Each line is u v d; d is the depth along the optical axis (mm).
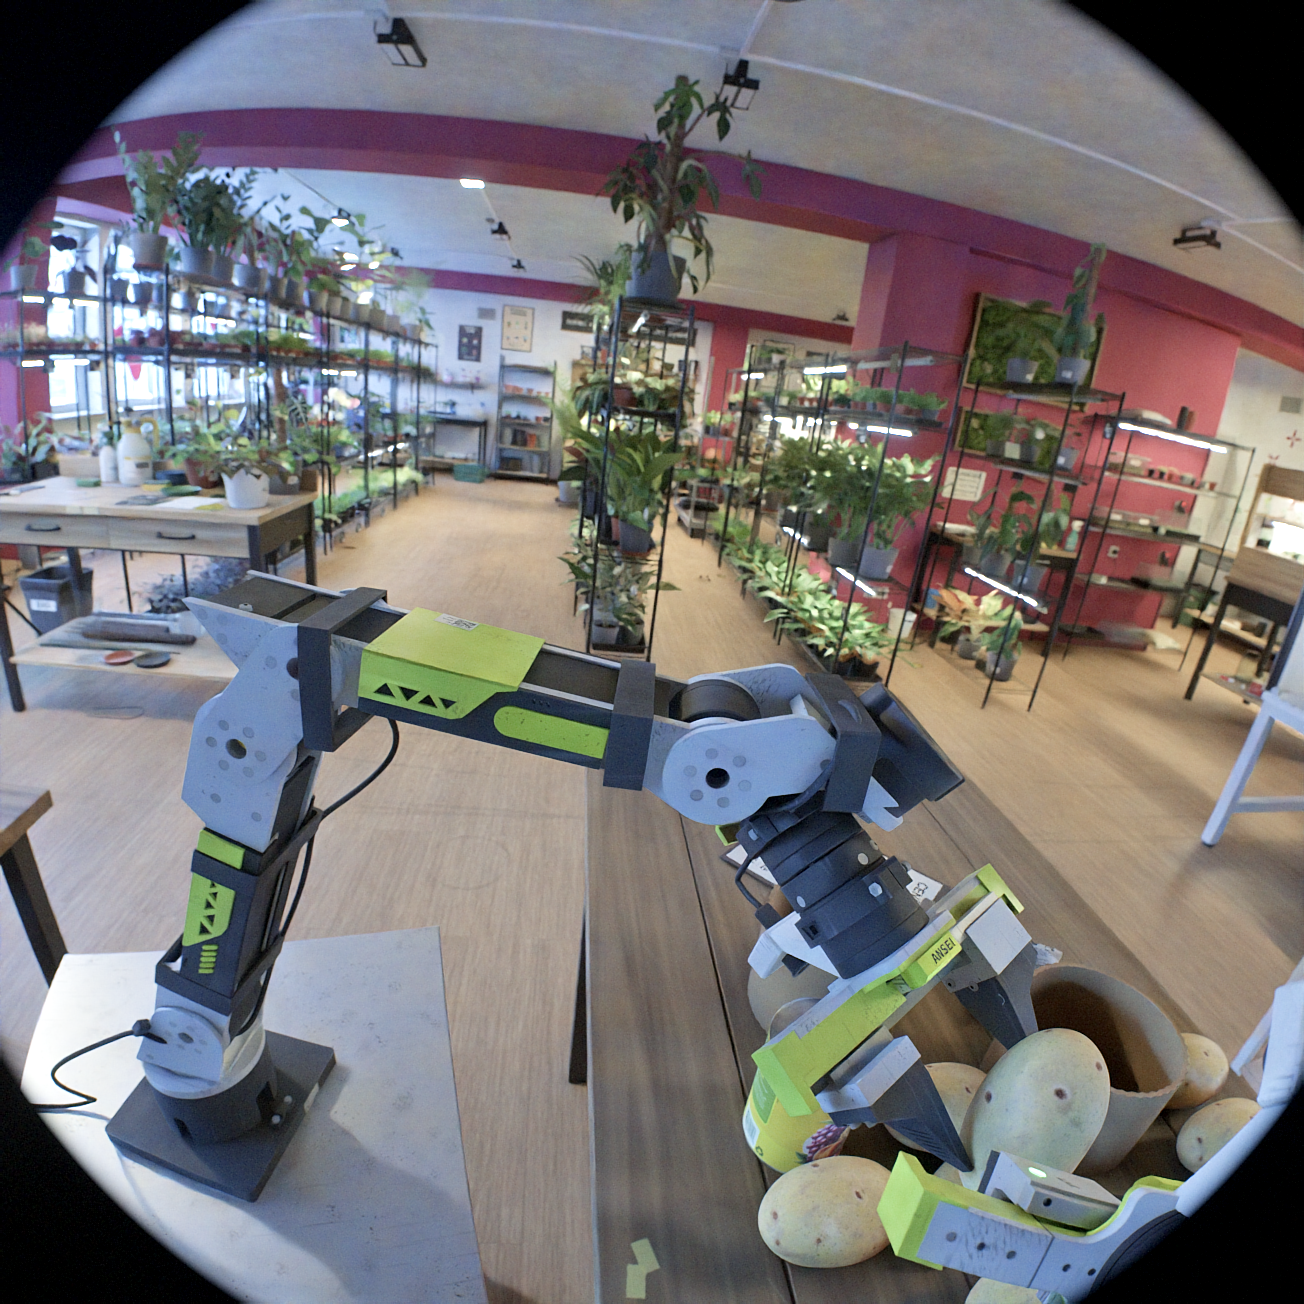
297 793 390
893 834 859
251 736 326
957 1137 283
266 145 3358
